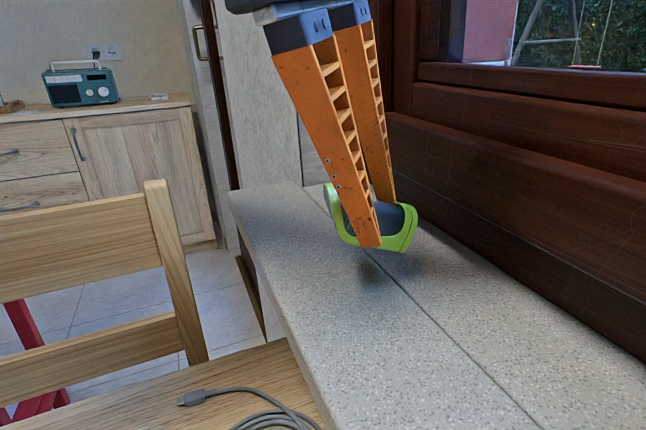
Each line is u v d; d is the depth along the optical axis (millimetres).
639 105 181
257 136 673
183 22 1798
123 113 1744
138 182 1880
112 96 1806
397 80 356
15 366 477
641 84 179
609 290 209
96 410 339
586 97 203
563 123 212
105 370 520
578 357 207
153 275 1950
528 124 233
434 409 182
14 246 447
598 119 194
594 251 190
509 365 204
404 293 266
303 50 162
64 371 501
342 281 281
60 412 339
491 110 258
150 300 1759
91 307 1730
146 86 2090
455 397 187
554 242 211
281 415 322
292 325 241
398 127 336
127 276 1952
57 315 1689
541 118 224
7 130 1608
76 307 1735
